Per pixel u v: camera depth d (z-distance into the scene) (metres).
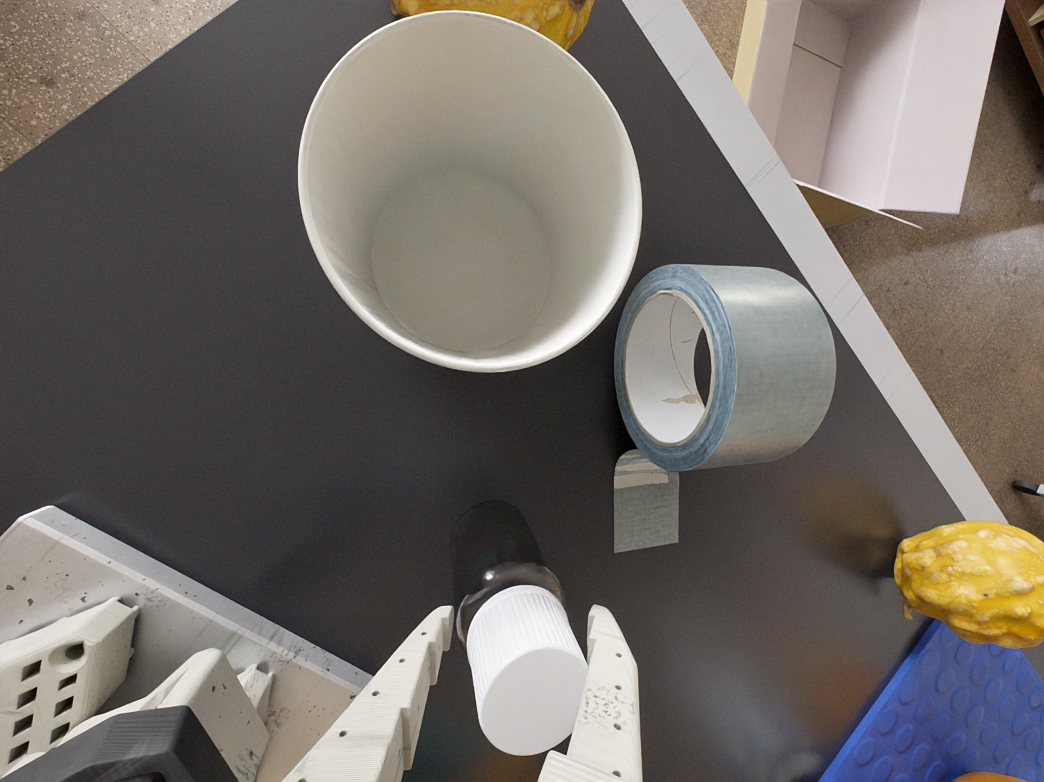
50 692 0.124
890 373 0.252
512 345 0.139
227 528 0.160
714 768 0.236
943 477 0.273
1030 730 0.311
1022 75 1.309
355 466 0.170
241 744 0.118
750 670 0.238
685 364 0.196
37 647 0.123
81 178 0.139
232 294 0.154
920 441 0.264
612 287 0.101
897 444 0.255
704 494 0.219
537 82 0.100
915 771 0.279
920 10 0.938
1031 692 0.307
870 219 1.192
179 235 0.148
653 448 0.165
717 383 0.126
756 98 0.771
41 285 0.139
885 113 0.977
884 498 0.256
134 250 0.145
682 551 0.218
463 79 0.102
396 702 0.089
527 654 0.099
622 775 0.074
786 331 0.124
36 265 0.138
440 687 0.188
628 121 0.190
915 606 0.240
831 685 0.256
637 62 0.189
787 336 0.124
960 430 1.371
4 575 0.133
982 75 0.910
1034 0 1.126
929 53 0.932
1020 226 1.366
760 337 0.121
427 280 0.161
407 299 0.158
